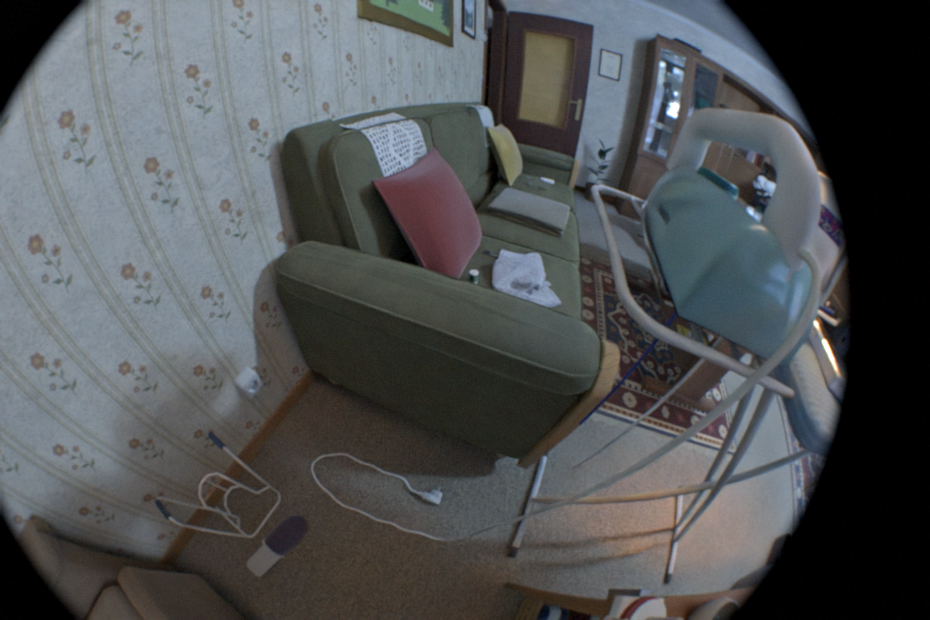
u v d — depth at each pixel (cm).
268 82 48.5
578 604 24.3
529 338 46.3
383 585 57.9
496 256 94.8
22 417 16.7
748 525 34.7
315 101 63.8
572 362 42.8
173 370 53.1
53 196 19.1
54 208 20.1
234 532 65.6
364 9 56.0
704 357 10.3
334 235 70.5
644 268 169.3
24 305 18.0
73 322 28.4
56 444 23.8
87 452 31.2
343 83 68.9
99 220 29.2
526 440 64.0
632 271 164.5
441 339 51.4
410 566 62.4
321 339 79.0
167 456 53.4
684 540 47.5
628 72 163.3
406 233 69.2
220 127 44.5
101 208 28.9
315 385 109.6
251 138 52.7
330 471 84.8
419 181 66.7
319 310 69.0
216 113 41.9
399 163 74.2
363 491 80.1
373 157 64.9
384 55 77.3
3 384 13.3
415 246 71.3
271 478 81.4
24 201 13.9
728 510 46.2
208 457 67.7
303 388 105.2
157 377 49.0
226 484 75.0
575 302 80.4
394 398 81.4
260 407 86.3
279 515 72.3
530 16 164.3
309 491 79.3
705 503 30.3
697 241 9.9
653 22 103.4
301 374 103.6
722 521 44.4
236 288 65.5
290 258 65.5
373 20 63.5
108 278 34.1
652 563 46.7
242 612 45.4
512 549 62.4
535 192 148.8
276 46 44.2
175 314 50.8
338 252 66.0
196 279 53.8
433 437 93.7
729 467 22.5
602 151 220.8
